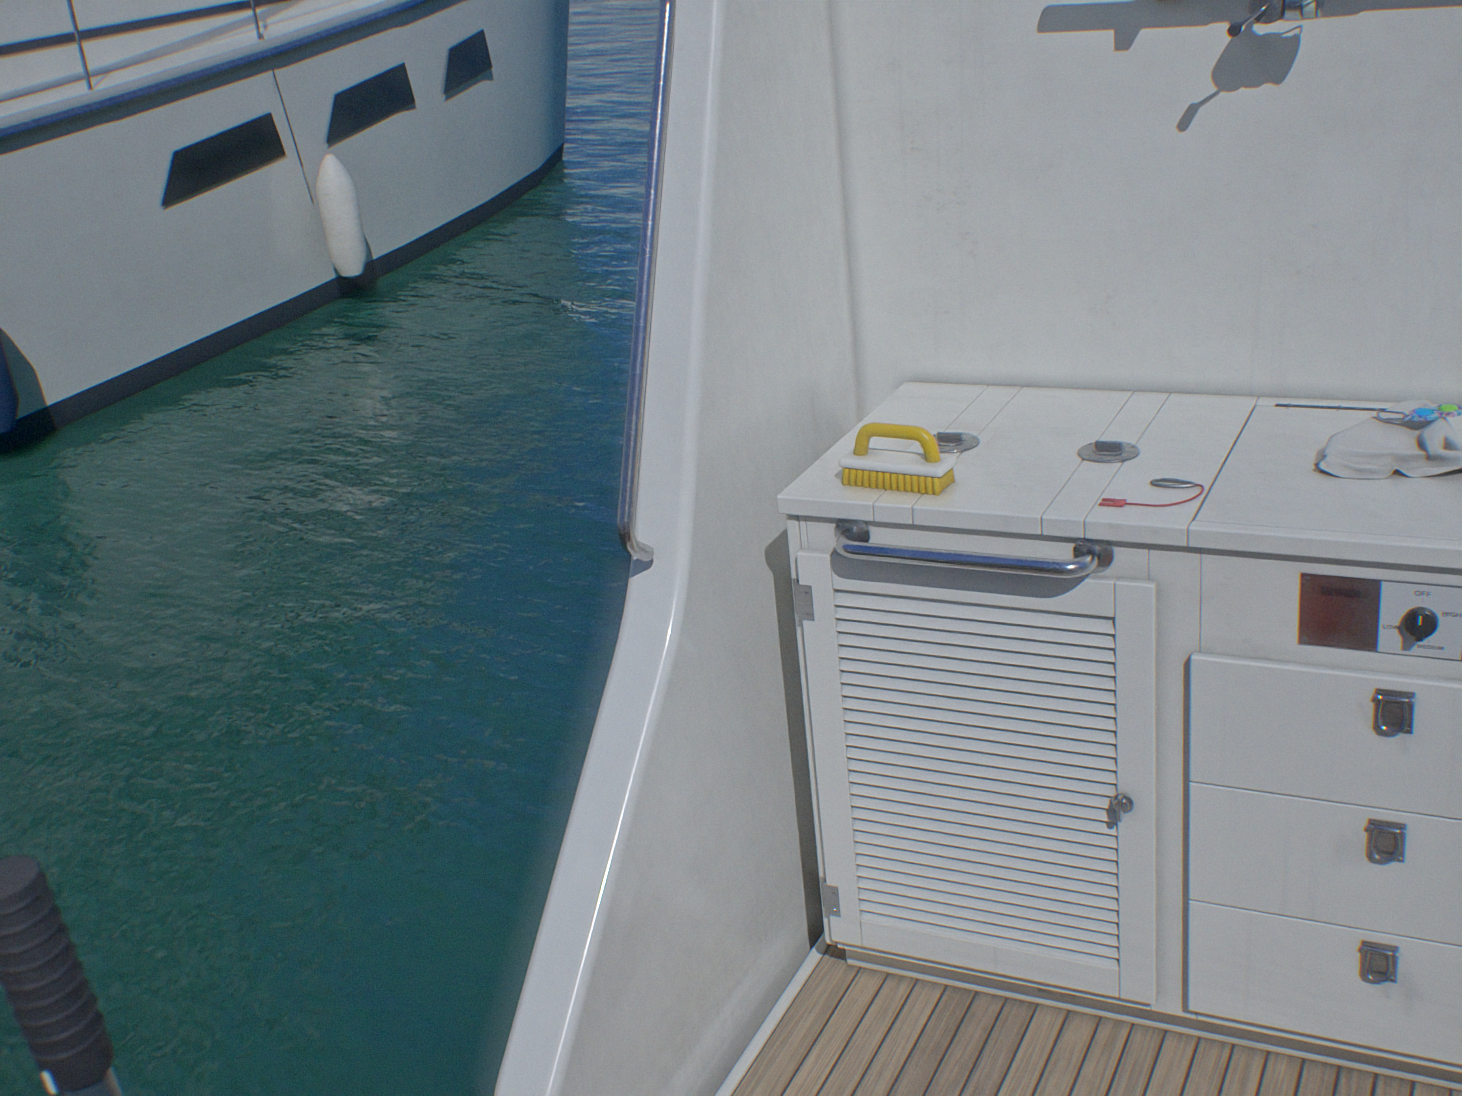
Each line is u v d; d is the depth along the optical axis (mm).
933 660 2490
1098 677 2383
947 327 2883
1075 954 2586
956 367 2904
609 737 2415
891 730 2573
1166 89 2573
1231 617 2272
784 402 2720
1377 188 2497
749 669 2684
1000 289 2815
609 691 2447
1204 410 2655
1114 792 2440
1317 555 2172
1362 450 2354
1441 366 2556
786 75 2624
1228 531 2212
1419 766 2218
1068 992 2635
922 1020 2739
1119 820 2420
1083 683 2391
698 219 2431
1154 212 2654
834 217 2843
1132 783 2417
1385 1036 2398
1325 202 2536
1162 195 2638
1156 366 2749
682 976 2555
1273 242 2592
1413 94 2427
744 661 2664
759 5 2518
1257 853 2373
